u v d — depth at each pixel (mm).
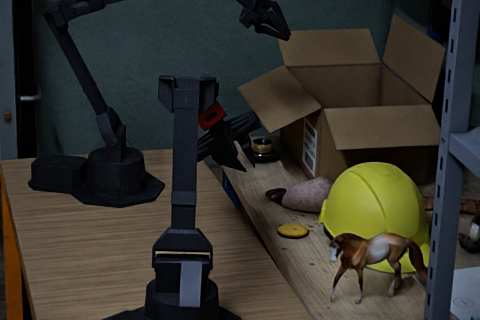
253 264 2285
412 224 2361
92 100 2546
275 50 3432
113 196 2572
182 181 1955
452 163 1901
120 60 3346
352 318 2160
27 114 3786
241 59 3420
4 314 4009
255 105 2850
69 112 3367
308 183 2598
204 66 3404
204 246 1965
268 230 2528
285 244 2462
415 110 2713
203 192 2630
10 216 2579
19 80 3744
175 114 1941
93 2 2452
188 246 1964
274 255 2445
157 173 2734
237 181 2794
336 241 2132
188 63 3391
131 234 2405
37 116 3352
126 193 2577
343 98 3074
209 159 3505
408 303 2222
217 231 2430
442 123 1903
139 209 2530
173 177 1955
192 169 1952
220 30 3377
